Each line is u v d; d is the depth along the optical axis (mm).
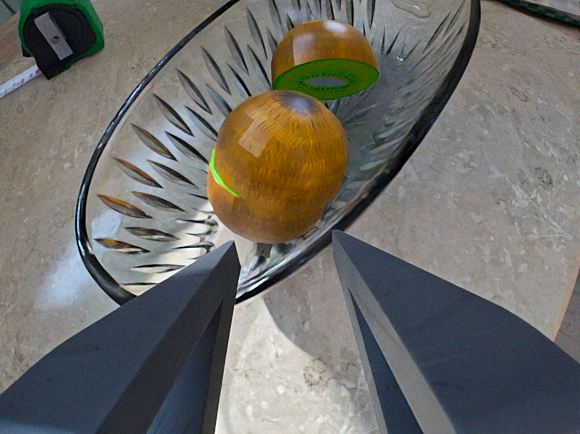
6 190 234
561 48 244
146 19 289
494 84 232
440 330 51
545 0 244
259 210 147
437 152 214
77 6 228
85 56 280
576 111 219
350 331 180
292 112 138
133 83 258
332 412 166
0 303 199
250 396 172
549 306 173
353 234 199
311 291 190
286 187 138
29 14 213
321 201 150
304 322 184
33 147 246
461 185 205
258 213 148
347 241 93
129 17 294
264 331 184
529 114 220
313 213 155
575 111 219
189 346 68
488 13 262
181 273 83
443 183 206
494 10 264
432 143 217
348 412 165
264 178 137
